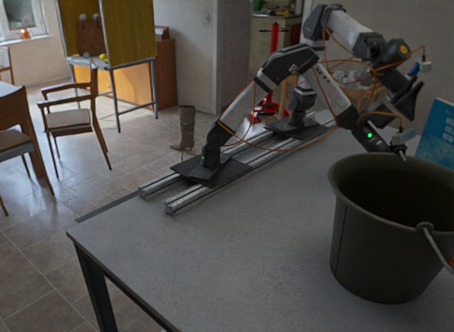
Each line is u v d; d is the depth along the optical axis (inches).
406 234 23.35
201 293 30.90
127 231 38.34
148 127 156.34
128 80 173.41
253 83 37.74
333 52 115.34
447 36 90.39
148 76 161.55
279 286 31.27
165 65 164.84
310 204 41.60
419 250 23.96
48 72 228.07
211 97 163.59
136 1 129.69
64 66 233.92
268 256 34.49
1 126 91.01
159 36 158.67
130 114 171.09
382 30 101.57
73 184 117.23
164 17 160.51
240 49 162.96
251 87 38.02
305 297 30.13
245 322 28.25
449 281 30.87
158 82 166.38
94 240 37.25
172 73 169.93
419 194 30.90
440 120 41.52
